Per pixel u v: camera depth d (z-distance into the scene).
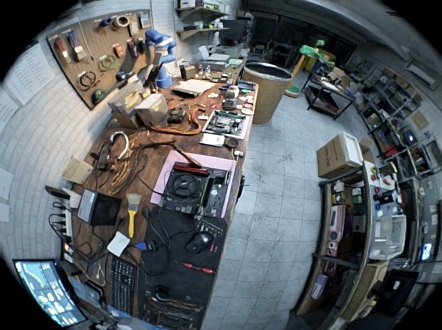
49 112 0.209
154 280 0.331
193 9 0.417
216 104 0.738
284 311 0.797
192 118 0.658
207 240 0.406
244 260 1.156
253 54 3.807
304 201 1.488
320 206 1.473
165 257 0.388
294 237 1.293
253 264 1.139
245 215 1.374
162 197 0.478
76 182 0.413
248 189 1.501
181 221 0.458
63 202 0.380
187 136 0.623
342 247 1.085
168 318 0.225
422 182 0.947
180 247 0.414
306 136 1.947
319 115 2.277
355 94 2.814
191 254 0.407
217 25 0.976
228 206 0.502
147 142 0.592
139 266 0.350
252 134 1.841
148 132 0.612
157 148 0.582
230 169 0.556
